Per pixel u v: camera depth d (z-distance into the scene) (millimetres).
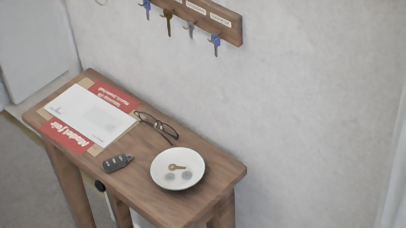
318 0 996
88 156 1461
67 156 1618
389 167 938
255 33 1153
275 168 1368
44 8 2635
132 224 2070
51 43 2754
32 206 2381
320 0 993
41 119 1557
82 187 1776
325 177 1257
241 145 1411
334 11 985
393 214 980
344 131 1135
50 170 2501
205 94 1394
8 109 2764
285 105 1215
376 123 1064
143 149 1464
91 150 1471
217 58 1283
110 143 1482
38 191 2430
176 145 1465
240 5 1137
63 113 1560
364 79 1025
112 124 1522
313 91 1133
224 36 1200
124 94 1595
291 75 1150
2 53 2577
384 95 1013
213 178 1390
